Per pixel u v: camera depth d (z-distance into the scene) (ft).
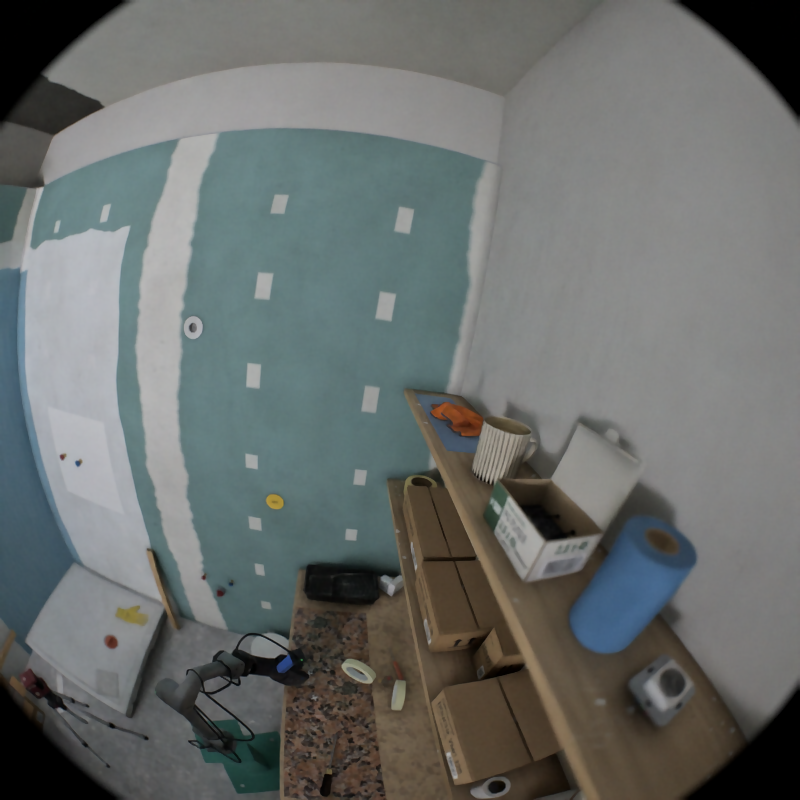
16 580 1.670
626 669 0.563
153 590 4.172
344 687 2.434
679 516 0.858
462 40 1.681
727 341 0.714
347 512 3.954
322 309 3.168
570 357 1.769
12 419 2.417
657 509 0.984
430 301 3.276
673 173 0.813
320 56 2.116
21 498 2.490
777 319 0.464
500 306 2.836
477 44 1.703
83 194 2.043
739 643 0.334
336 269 3.058
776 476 0.451
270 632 4.709
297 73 2.281
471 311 3.358
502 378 2.668
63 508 3.415
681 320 0.951
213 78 2.039
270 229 2.823
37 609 1.957
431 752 1.711
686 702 0.297
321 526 3.982
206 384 3.232
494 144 2.930
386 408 3.583
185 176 2.411
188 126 2.295
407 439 3.730
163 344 3.007
